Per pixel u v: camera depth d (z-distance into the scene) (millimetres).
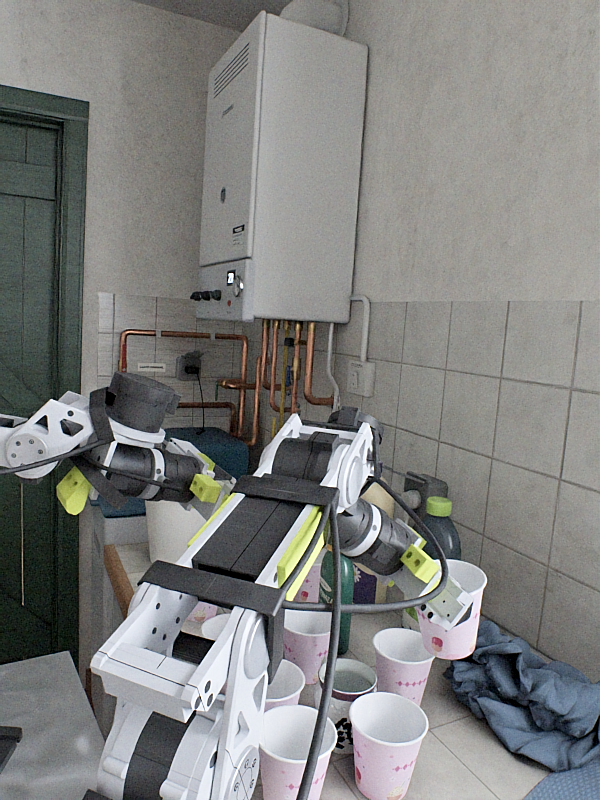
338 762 677
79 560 2051
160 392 602
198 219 2076
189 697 275
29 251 1931
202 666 290
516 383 1001
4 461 584
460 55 1134
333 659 303
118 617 1306
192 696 275
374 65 1410
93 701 2019
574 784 655
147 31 1907
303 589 1061
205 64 2009
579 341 887
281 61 1313
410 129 1282
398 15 1319
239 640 309
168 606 353
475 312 1091
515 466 1002
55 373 1980
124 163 1936
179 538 1154
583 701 712
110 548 1260
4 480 1994
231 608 377
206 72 2014
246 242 1349
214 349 2163
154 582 343
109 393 647
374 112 1411
